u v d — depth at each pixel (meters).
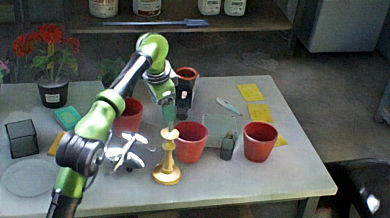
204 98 1.844
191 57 3.729
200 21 3.680
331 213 2.297
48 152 1.519
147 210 1.413
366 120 3.266
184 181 1.484
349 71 3.765
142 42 1.106
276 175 1.540
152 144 1.608
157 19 3.689
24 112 1.684
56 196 0.923
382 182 1.777
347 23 3.767
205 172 1.523
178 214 2.125
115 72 1.679
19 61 3.474
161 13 3.777
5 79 3.282
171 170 1.477
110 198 1.403
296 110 3.288
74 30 3.444
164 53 1.125
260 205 2.569
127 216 2.076
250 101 1.854
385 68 3.851
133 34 3.942
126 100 1.639
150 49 1.096
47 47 3.661
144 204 1.399
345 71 3.760
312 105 3.352
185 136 1.584
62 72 1.733
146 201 1.406
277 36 4.131
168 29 3.581
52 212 0.929
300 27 4.005
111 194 1.416
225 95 1.872
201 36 4.014
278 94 1.909
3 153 1.513
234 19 3.803
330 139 3.068
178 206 1.428
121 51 3.711
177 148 1.521
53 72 1.737
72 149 0.918
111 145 1.586
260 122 1.593
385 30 3.960
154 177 1.476
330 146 3.012
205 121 1.637
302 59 3.852
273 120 1.770
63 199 0.927
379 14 3.776
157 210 1.477
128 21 3.623
